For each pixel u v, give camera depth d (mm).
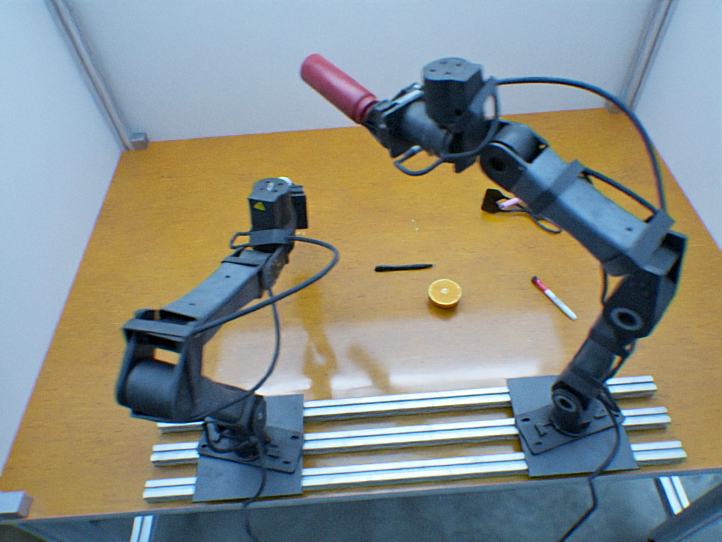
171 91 1508
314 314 1199
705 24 1254
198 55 1431
